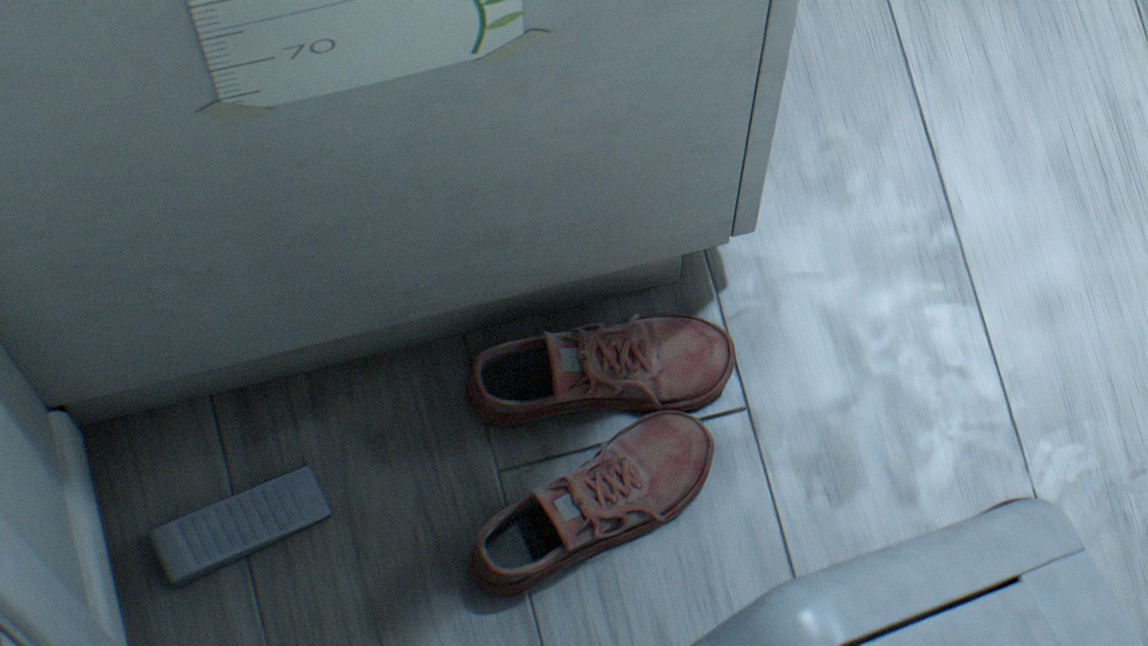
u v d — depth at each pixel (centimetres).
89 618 207.0
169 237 196.8
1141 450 244.0
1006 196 249.5
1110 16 255.8
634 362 236.0
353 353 236.3
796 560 237.6
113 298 205.4
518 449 237.6
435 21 174.3
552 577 234.7
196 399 235.6
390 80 181.5
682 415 237.3
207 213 194.5
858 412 242.1
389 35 174.1
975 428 242.9
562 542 233.8
